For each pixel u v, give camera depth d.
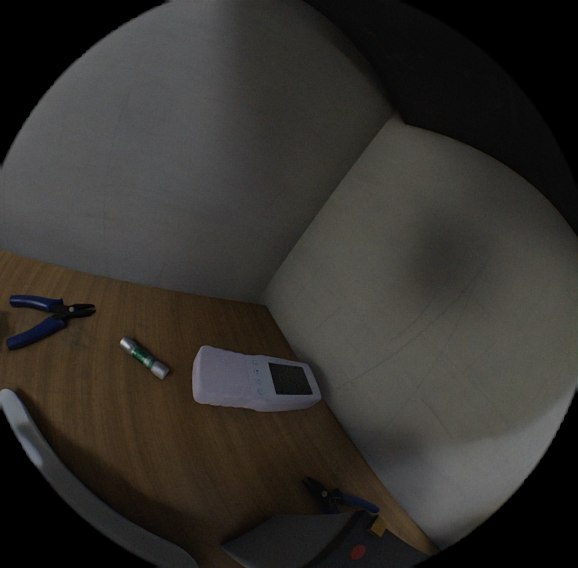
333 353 0.254
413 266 0.197
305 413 0.205
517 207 0.090
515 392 0.069
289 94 0.159
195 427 0.124
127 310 0.166
